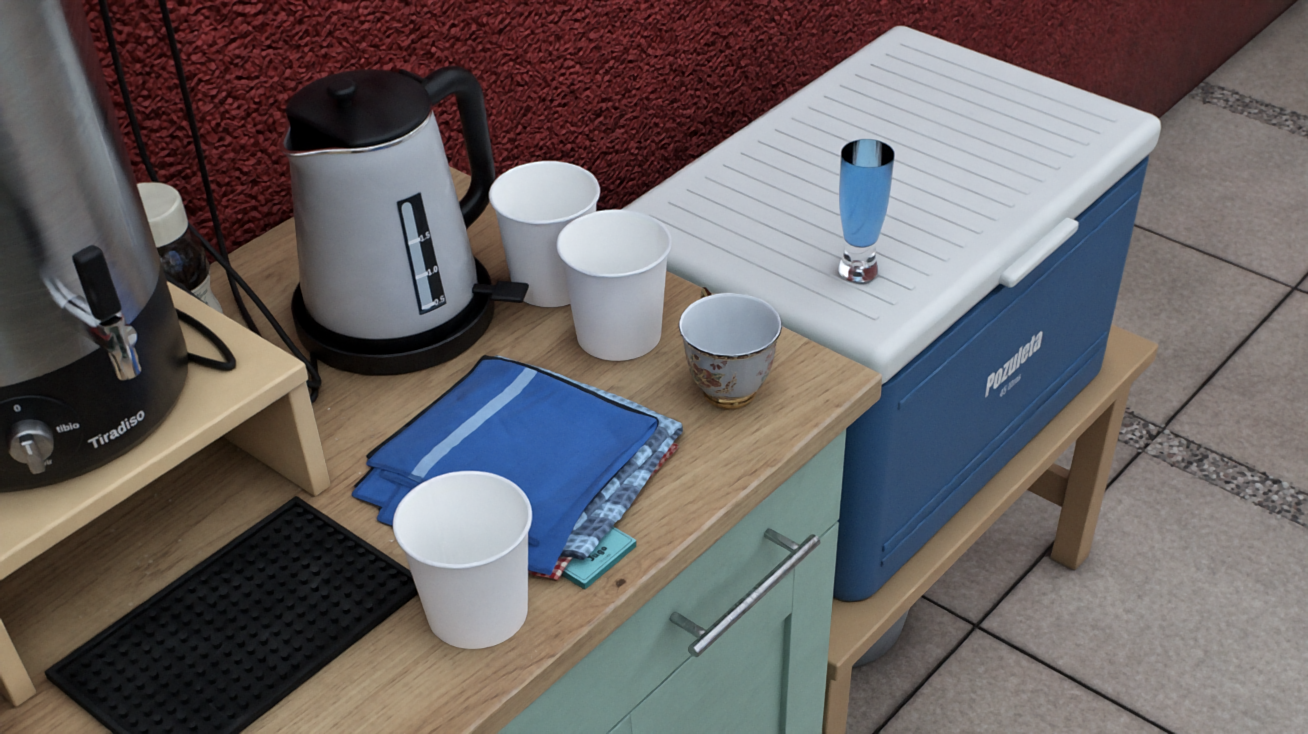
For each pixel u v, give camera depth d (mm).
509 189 1455
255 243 1552
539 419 1328
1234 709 2255
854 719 2256
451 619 1156
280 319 1467
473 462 1292
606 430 1316
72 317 1031
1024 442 2016
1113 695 2277
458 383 1391
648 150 2000
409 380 1402
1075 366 2023
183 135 1440
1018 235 1710
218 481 1316
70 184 1001
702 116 2057
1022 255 1721
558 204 1483
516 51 1729
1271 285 2942
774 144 1838
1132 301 2917
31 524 1092
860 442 1667
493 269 1514
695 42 1972
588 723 1312
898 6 2310
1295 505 2540
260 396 1189
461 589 1125
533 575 1234
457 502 1183
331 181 1296
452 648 1184
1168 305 2906
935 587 2431
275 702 1147
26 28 931
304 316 1442
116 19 1333
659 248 1398
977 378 1788
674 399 1377
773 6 2066
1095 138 1837
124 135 1392
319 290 1378
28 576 1244
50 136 974
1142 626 2367
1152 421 2686
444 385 1396
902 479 1754
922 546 1910
